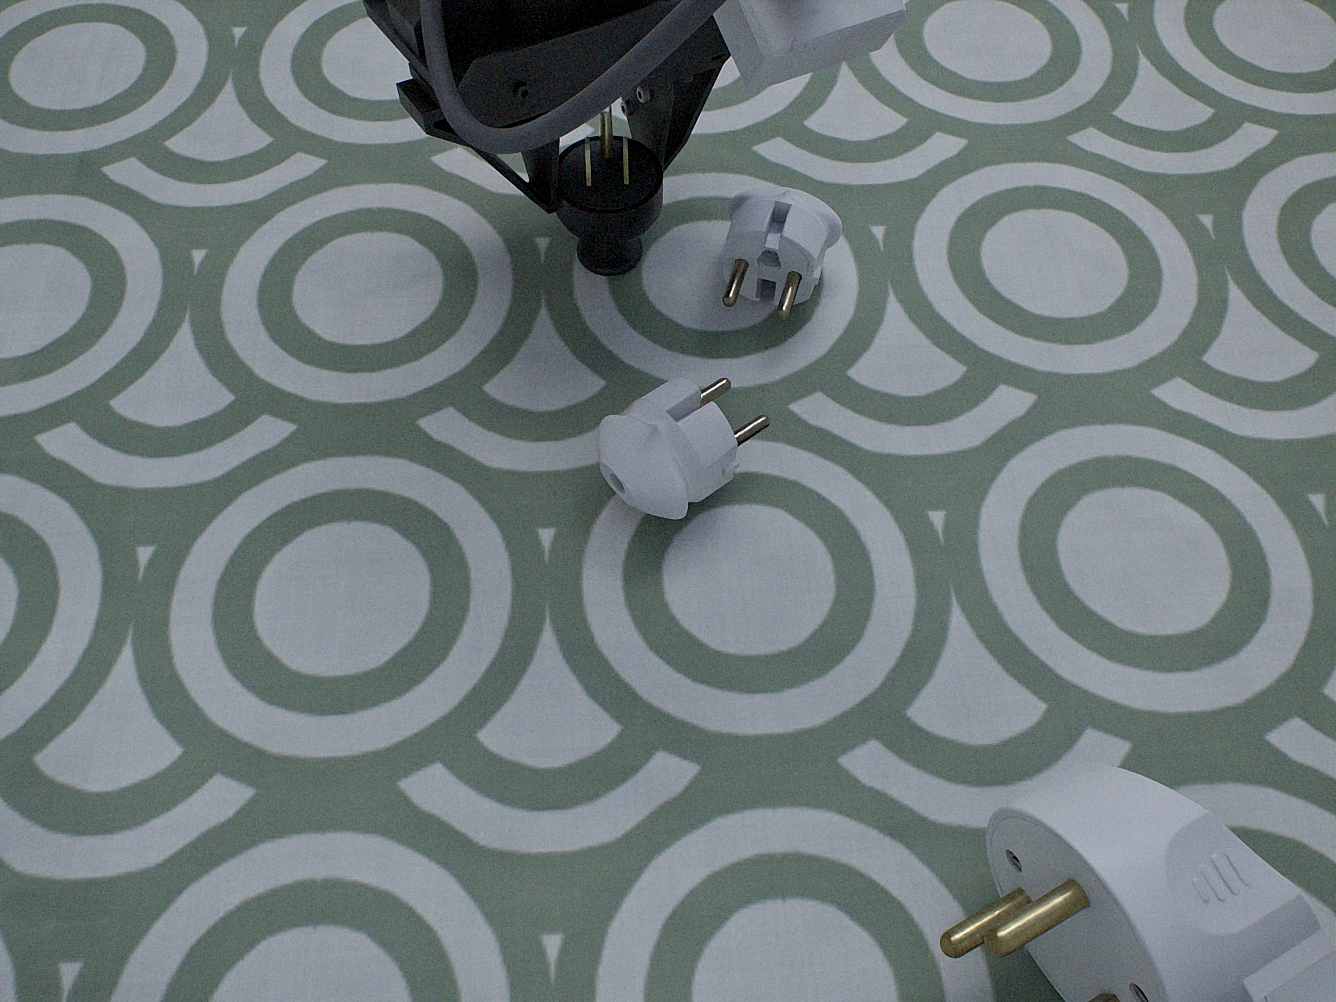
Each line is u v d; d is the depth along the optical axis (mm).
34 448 411
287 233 463
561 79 358
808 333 442
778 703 368
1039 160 489
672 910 336
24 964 326
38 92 501
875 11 266
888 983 327
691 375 431
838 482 409
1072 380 432
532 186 434
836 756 359
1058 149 492
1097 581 391
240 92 503
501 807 350
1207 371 435
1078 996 313
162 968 326
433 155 486
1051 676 373
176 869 340
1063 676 374
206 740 359
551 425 419
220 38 520
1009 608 385
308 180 478
